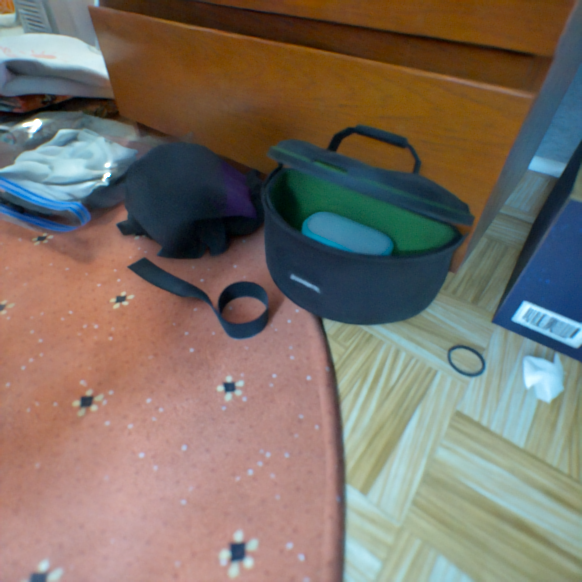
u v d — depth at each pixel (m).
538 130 0.564
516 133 0.377
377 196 0.334
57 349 0.422
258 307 0.478
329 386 0.397
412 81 0.411
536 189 0.738
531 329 0.448
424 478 0.337
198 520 0.302
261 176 0.717
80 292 0.489
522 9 0.323
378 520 0.312
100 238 0.575
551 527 0.312
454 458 0.351
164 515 0.305
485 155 0.407
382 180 0.335
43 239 0.570
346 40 0.454
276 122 0.561
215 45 0.551
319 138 0.529
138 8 0.640
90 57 0.865
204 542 0.291
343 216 0.513
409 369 0.422
